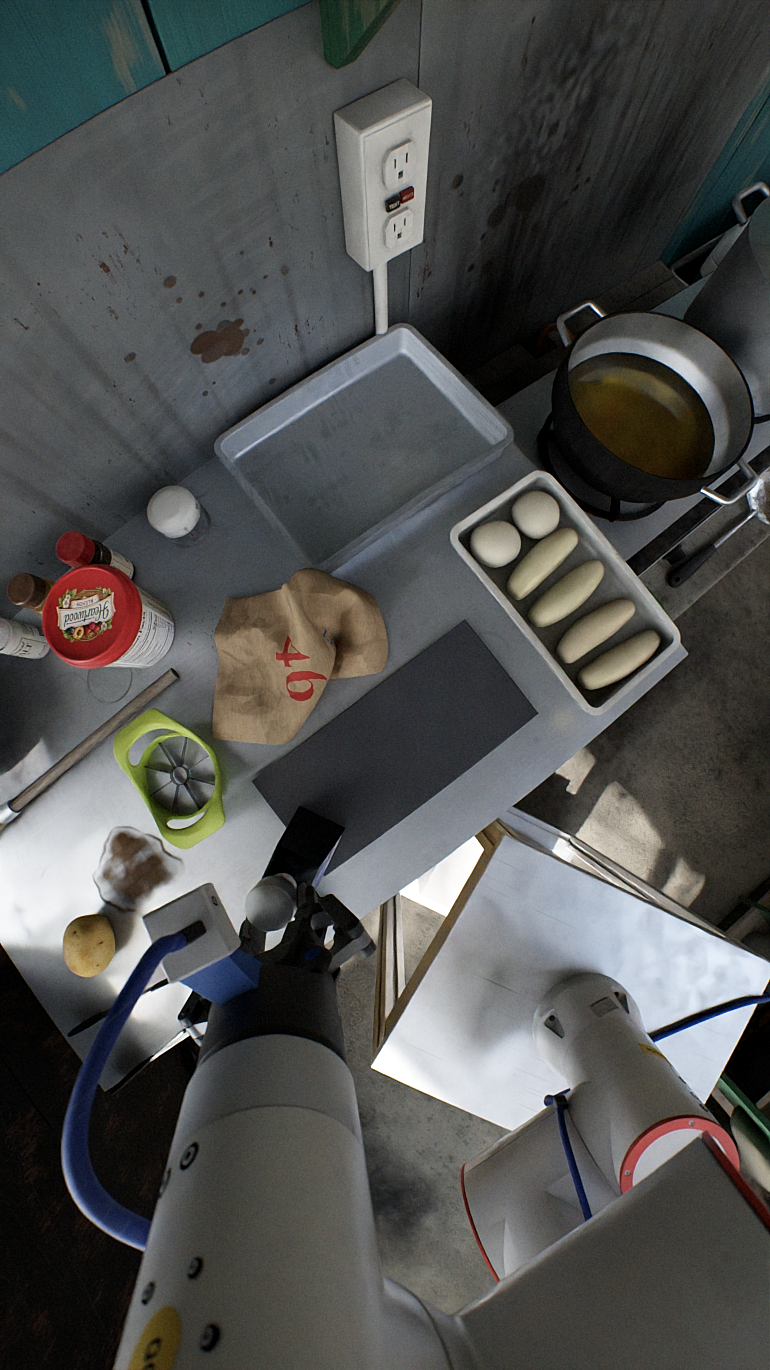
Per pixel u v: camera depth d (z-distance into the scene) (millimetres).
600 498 638
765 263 459
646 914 543
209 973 192
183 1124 143
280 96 258
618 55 361
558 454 645
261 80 245
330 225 367
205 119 247
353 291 452
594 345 554
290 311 427
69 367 333
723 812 1355
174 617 531
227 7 207
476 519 509
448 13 265
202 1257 96
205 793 511
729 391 524
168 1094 657
